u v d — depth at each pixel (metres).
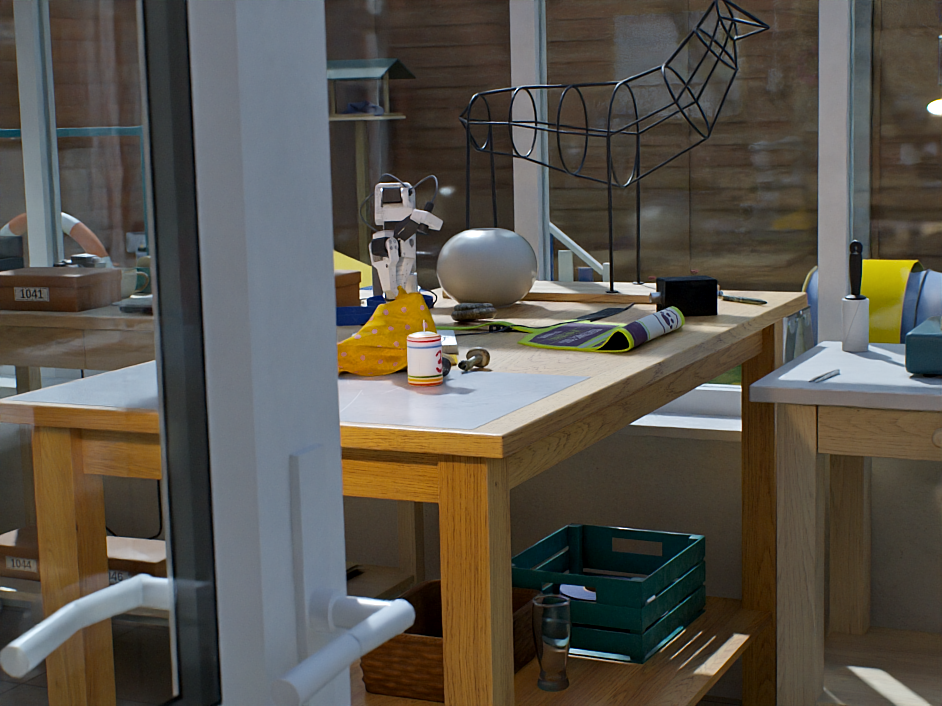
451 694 2.188
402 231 2.593
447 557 2.161
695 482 3.659
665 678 3.085
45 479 2.420
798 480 2.982
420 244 9.528
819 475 2.994
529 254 3.300
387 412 2.227
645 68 8.829
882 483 3.487
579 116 9.020
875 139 8.371
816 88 8.470
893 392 2.850
